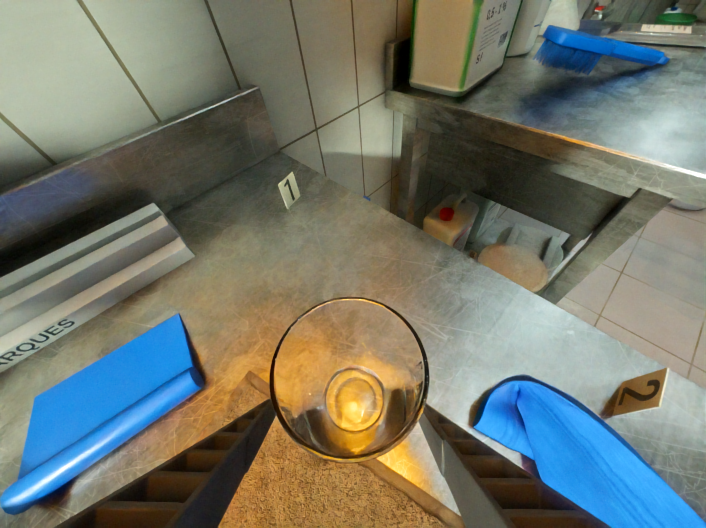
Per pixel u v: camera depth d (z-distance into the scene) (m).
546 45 0.492
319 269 0.294
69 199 0.299
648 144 0.375
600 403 0.195
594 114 0.436
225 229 0.348
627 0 1.667
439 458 0.107
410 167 0.707
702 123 0.393
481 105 0.491
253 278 0.295
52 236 0.305
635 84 0.486
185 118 0.336
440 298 0.258
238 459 0.097
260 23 0.359
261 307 0.271
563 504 0.072
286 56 0.405
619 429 0.185
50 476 0.183
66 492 0.192
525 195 0.594
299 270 0.295
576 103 0.463
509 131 0.455
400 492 0.172
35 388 0.241
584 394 0.199
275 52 0.391
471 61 0.471
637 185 0.380
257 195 0.387
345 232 0.325
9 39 0.234
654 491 0.144
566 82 0.516
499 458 0.092
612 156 0.380
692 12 3.029
